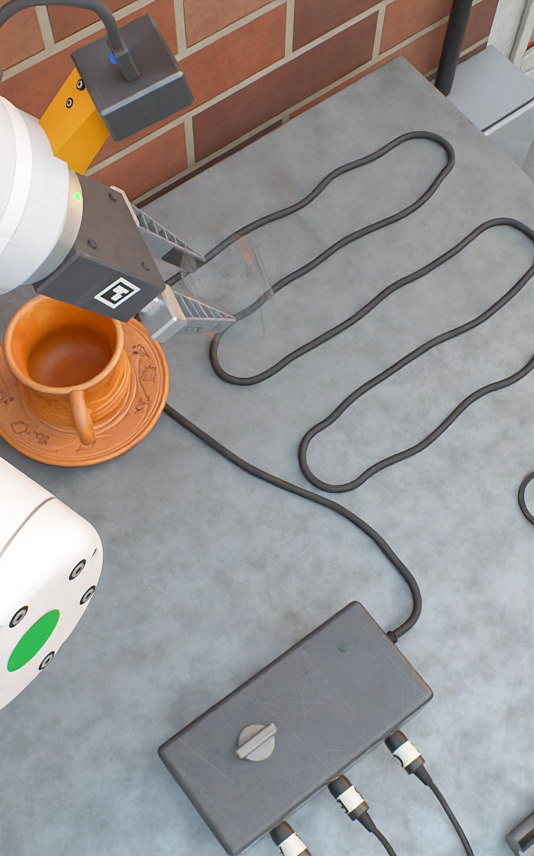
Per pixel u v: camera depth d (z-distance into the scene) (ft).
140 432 2.757
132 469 2.769
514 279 3.026
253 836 2.227
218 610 2.623
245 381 2.856
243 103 3.264
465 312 2.979
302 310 2.971
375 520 2.726
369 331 2.948
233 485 2.757
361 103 3.269
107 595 2.633
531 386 2.890
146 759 2.478
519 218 3.111
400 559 2.686
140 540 2.692
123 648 2.581
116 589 2.639
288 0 3.017
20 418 2.782
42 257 1.669
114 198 1.972
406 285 3.011
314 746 2.301
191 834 2.414
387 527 2.719
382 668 2.372
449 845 2.417
